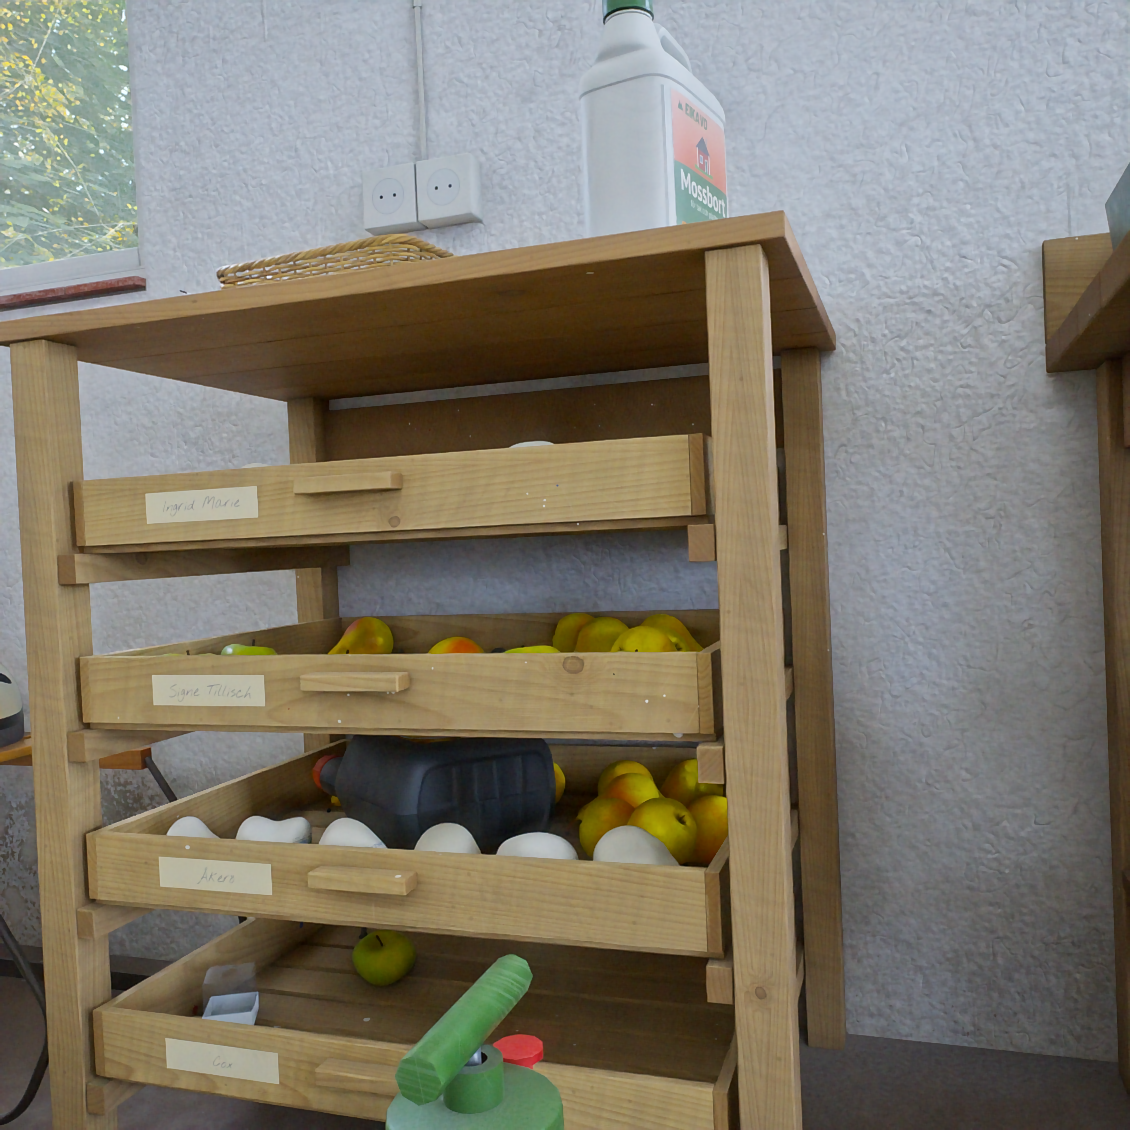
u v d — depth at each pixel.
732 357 0.820
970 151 1.257
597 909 0.882
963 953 1.291
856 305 1.305
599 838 1.064
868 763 1.320
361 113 1.518
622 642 0.999
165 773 1.671
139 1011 1.049
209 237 1.609
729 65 1.346
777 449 1.343
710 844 1.039
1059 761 1.248
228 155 1.593
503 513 0.906
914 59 1.274
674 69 0.937
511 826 1.148
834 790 1.288
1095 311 0.892
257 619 1.605
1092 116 1.214
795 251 0.865
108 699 1.046
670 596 1.395
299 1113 1.206
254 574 1.604
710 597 1.377
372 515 0.948
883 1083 1.215
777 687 0.818
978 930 1.284
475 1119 0.517
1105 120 1.209
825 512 1.305
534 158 1.435
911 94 1.276
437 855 0.930
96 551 1.061
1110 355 1.117
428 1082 0.478
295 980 1.271
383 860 0.947
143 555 1.131
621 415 1.385
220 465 1.617
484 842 1.126
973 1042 1.291
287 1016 1.173
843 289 1.310
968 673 1.278
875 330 1.299
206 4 1.597
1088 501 1.229
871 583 1.311
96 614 1.705
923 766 1.299
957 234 1.265
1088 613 1.233
